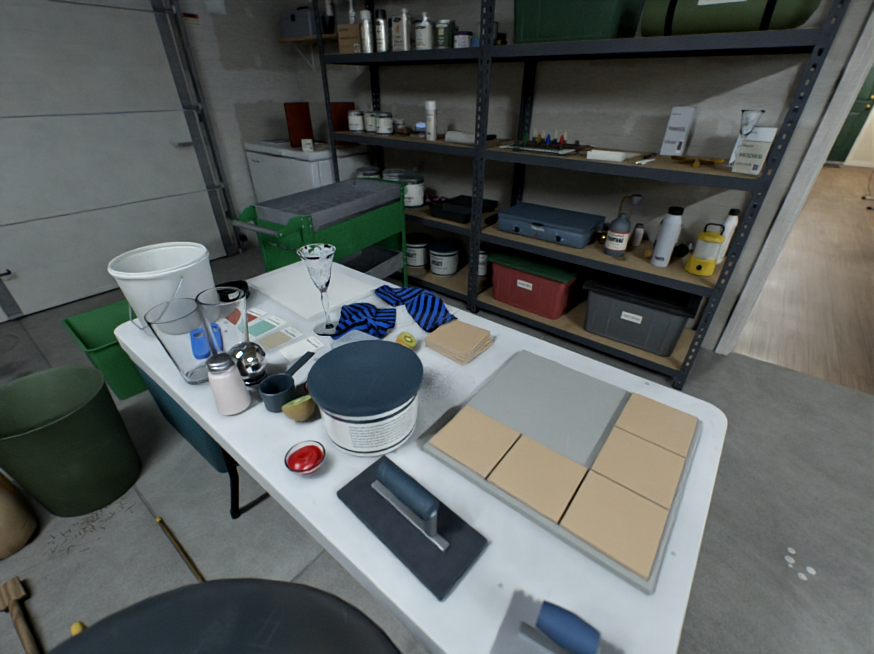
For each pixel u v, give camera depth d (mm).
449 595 457
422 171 2891
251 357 728
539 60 2077
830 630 1057
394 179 2682
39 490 1225
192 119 2786
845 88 1483
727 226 1748
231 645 330
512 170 2455
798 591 1138
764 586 1149
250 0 2869
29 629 1024
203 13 2680
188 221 2984
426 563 476
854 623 1071
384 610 1093
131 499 1381
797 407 1787
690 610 1096
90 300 2637
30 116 2204
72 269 2547
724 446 1593
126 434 1404
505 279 2318
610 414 691
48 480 1207
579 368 822
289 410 659
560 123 2169
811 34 1184
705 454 632
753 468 1502
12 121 2143
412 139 2343
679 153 1819
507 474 575
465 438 632
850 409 1777
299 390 761
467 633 426
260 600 378
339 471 602
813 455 1556
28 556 1214
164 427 1670
